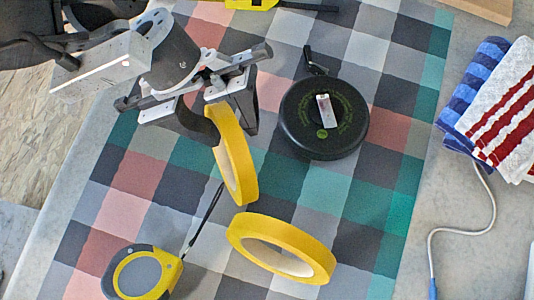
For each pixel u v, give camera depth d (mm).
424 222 671
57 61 439
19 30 423
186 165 682
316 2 799
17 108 1532
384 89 744
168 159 684
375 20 792
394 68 759
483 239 665
